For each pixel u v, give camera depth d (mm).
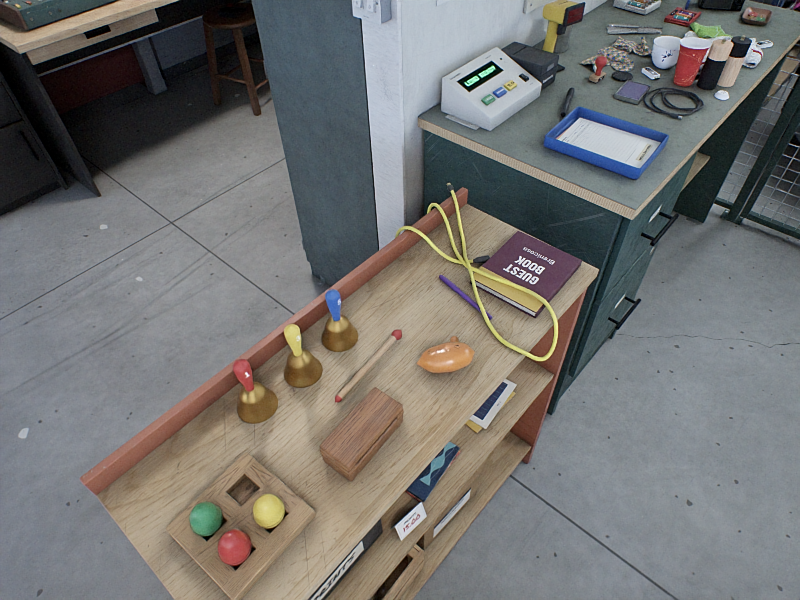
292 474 820
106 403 1916
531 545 1564
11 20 2267
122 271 2367
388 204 1657
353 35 1345
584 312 1455
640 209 1191
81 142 3086
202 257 2416
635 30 1760
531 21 1653
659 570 1512
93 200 2716
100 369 2016
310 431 868
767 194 2630
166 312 2200
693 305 2163
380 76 1363
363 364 953
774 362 1971
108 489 810
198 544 735
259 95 3414
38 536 1611
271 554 724
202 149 3009
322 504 788
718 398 1876
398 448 845
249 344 2080
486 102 1375
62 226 2584
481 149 1358
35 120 2692
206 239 2498
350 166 1676
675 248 2388
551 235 1376
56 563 1559
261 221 2576
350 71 1428
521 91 1440
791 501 1632
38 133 2813
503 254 1111
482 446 1233
